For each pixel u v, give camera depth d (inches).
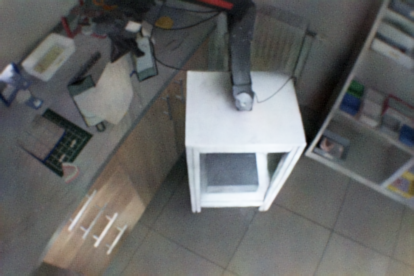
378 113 51.84
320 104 71.86
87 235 42.17
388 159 64.28
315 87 68.43
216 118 41.58
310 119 77.16
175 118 55.14
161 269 59.04
